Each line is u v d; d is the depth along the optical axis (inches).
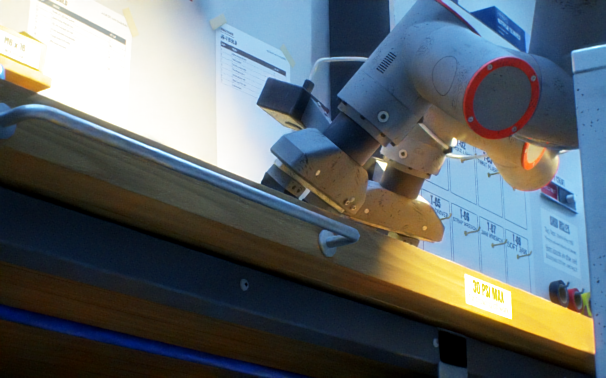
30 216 34.38
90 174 33.79
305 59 95.47
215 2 87.54
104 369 61.45
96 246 36.26
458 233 98.92
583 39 47.04
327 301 45.24
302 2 96.66
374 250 44.73
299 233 41.18
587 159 30.45
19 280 44.53
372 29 98.15
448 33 47.10
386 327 48.12
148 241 38.11
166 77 81.66
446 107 46.13
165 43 82.23
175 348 43.49
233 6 89.19
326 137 48.82
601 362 28.94
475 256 100.52
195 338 54.30
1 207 33.58
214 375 63.10
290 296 43.48
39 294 46.54
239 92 87.70
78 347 56.17
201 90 84.39
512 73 44.82
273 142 89.89
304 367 61.09
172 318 50.50
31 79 60.81
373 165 65.01
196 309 41.03
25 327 52.10
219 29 87.26
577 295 113.49
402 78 48.42
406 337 49.17
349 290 46.26
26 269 43.07
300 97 50.29
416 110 49.02
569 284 114.63
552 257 112.62
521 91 45.28
